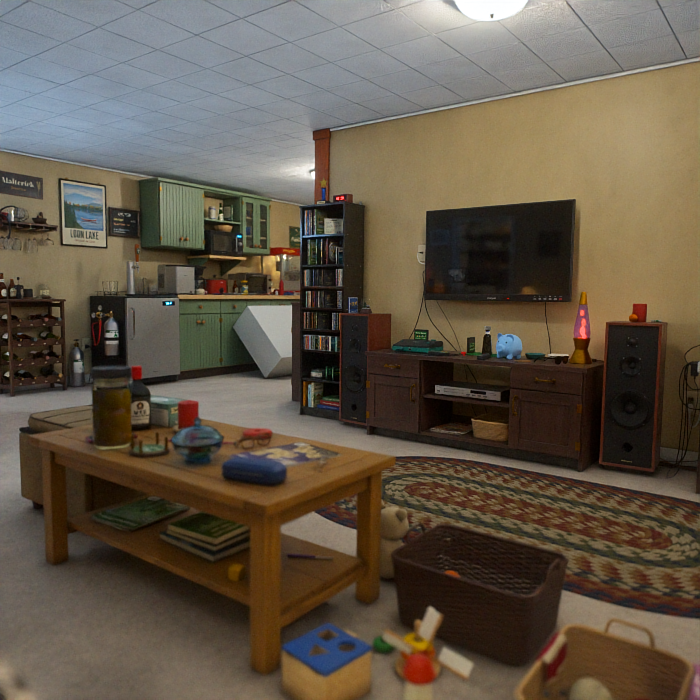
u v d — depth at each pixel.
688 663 1.294
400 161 4.401
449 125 4.155
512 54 3.255
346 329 4.349
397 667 1.527
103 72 3.587
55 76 3.662
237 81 3.715
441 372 4.044
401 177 4.405
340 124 4.632
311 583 1.702
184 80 3.707
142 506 2.263
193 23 2.920
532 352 3.916
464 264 4.017
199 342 6.701
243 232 7.477
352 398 4.350
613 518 2.600
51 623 1.740
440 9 2.752
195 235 6.904
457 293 4.060
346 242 4.443
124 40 3.126
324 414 4.666
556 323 3.813
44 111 4.376
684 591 1.958
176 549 1.917
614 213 3.570
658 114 3.401
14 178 5.632
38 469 2.539
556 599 1.703
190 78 3.672
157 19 2.883
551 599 1.661
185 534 1.929
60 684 1.471
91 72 3.587
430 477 3.173
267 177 6.775
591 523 2.539
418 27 2.939
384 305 4.564
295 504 1.512
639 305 3.288
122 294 6.590
